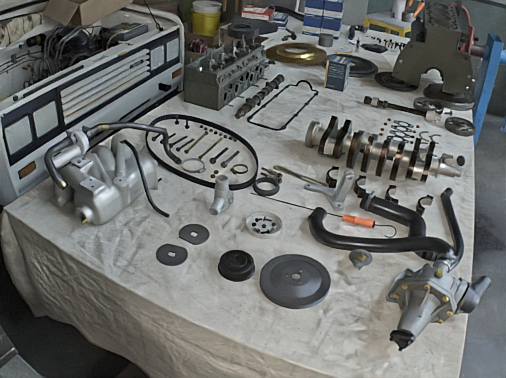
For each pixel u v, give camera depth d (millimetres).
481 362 1325
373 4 3656
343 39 2495
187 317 722
